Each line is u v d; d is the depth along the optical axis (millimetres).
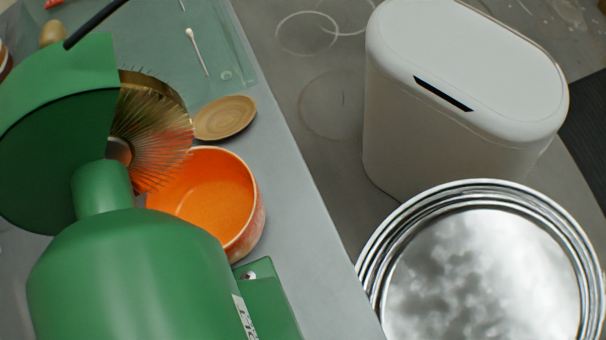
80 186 286
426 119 942
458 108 846
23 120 231
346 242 1363
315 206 453
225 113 500
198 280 235
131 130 307
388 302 647
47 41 522
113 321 201
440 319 629
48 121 243
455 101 844
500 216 682
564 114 818
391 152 1165
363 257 676
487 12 1682
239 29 557
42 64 244
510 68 854
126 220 238
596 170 1367
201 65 495
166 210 438
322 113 1549
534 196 692
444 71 862
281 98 1589
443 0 940
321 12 1740
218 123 497
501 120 812
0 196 275
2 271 452
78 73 243
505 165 911
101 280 210
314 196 458
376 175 1346
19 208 297
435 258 667
